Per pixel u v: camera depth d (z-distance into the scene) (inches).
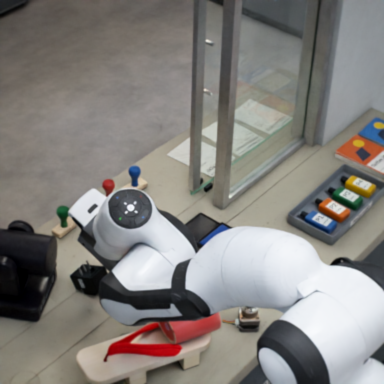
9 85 165.27
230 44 71.99
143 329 67.23
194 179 83.33
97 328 71.46
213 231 80.12
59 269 76.59
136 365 65.82
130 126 155.93
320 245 79.82
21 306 70.80
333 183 86.59
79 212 58.81
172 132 154.85
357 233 81.21
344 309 42.14
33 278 73.15
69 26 183.23
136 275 53.56
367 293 43.05
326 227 80.25
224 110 76.35
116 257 58.50
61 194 140.95
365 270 44.09
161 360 66.26
